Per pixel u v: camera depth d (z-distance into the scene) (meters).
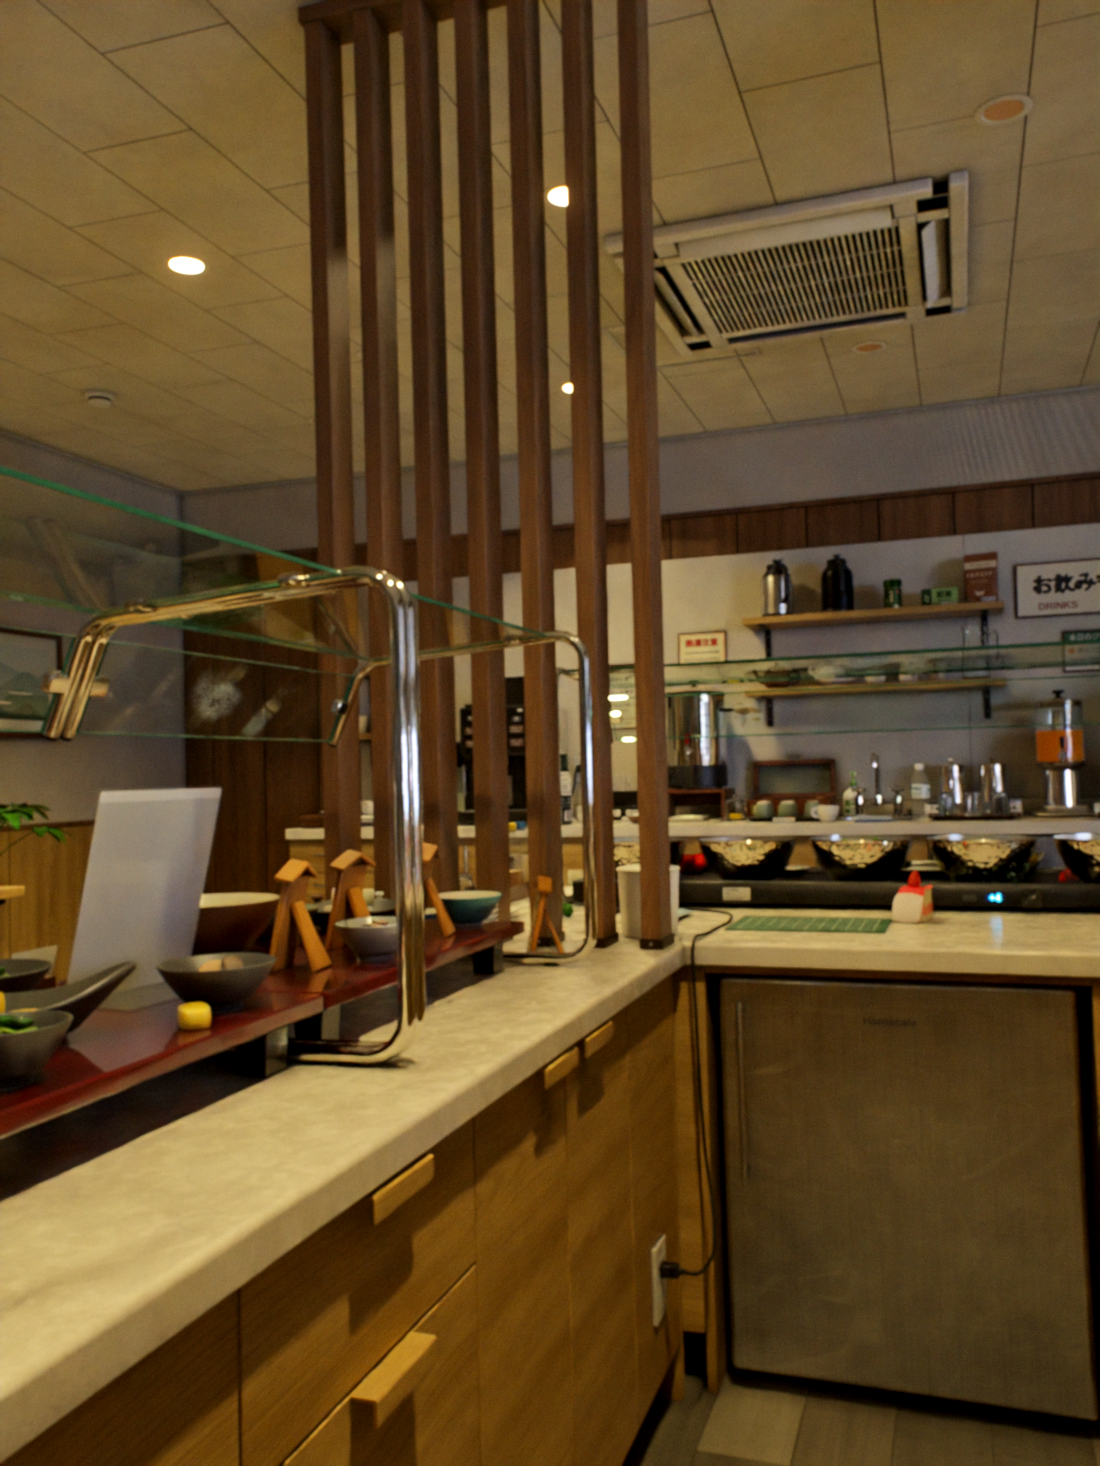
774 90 2.680
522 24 2.213
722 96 2.696
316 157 2.344
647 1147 1.982
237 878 6.065
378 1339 1.086
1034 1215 2.024
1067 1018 2.013
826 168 3.029
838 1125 2.127
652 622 2.116
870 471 5.113
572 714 5.509
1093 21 2.483
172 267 3.503
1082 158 3.031
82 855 5.444
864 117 2.802
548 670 2.213
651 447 2.150
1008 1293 2.035
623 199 2.145
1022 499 4.920
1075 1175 2.006
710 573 5.317
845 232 3.263
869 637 5.095
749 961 2.142
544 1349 1.490
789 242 3.312
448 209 3.187
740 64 2.579
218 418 4.957
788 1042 2.157
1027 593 4.893
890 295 3.786
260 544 6.057
